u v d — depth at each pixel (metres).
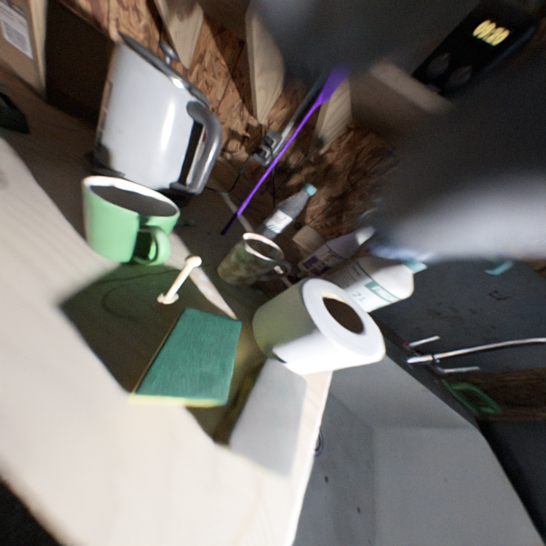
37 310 0.143
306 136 0.546
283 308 0.214
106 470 0.108
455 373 0.669
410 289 0.300
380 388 0.555
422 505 0.425
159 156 0.288
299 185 0.616
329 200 0.597
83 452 0.108
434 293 0.581
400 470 0.504
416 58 0.313
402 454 0.534
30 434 0.103
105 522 0.097
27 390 0.113
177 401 0.136
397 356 0.537
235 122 0.615
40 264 0.168
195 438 0.140
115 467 0.111
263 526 0.126
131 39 0.205
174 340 0.157
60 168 0.275
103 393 0.130
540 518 0.378
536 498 0.400
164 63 0.219
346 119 0.467
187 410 0.149
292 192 0.637
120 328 0.166
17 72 0.394
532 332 0.517
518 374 0.583
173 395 0.128
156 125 0.257
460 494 0.409
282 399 0.171
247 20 0.359
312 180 0.592
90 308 0.164
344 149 0.520
